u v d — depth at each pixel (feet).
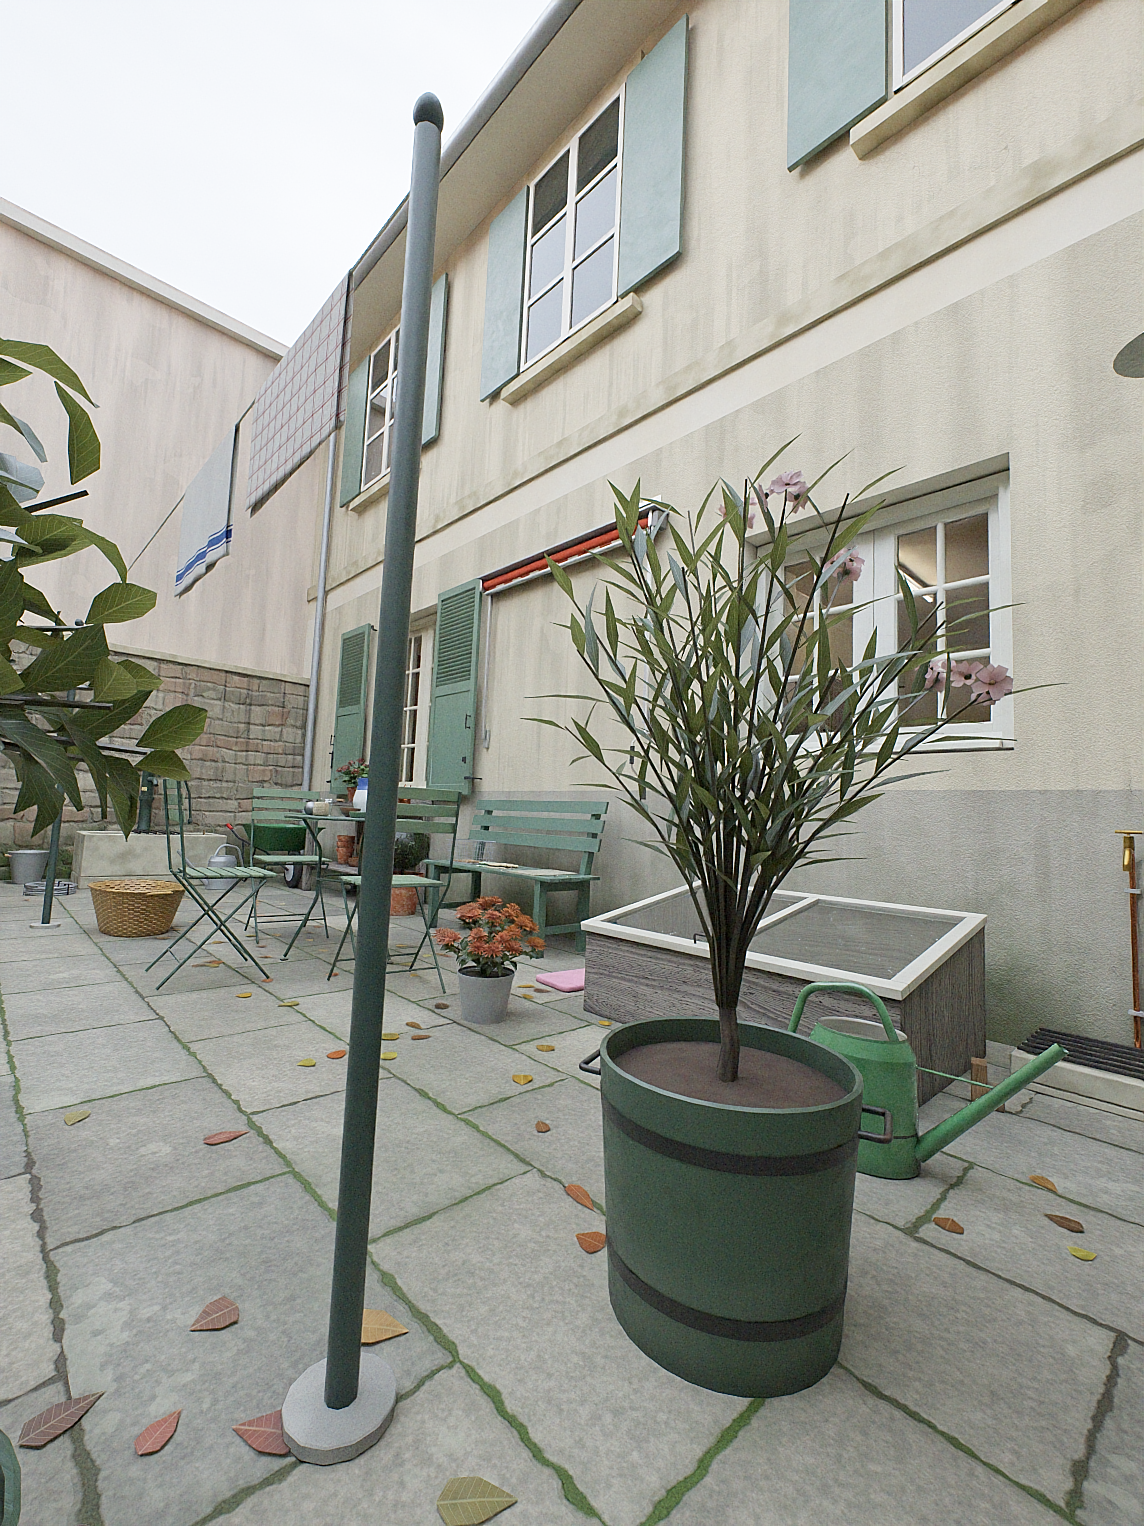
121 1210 3.924
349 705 21.793
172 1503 2.300
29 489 1.440
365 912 2.794
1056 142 8.334
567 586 3.550
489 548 17.004
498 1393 2.796
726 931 3.524
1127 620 7.377
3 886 17.391
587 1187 4.394
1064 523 7.897
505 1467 2.480
